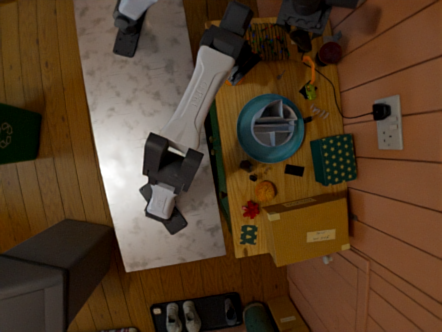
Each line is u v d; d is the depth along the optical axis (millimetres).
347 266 879
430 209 505
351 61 710
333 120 808
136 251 776
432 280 501
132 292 1624
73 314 1047
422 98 482
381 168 659
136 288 1622
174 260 789
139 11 538
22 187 1481
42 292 850
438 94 438
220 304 1678
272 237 724
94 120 718
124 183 748
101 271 1409
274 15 1217
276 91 781
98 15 680
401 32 496
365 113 694
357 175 780
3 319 735
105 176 740
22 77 1400
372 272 747
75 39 1402
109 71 704
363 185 755
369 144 697
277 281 1698
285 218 713
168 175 399
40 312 851
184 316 1668
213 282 1660
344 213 727
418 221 542
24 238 1520
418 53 464
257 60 556
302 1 365
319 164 763
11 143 1194
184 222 767
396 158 597
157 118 733
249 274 1674
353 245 849
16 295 769
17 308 775
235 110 779
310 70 782
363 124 711
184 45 713
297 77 781
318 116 802
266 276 1686
